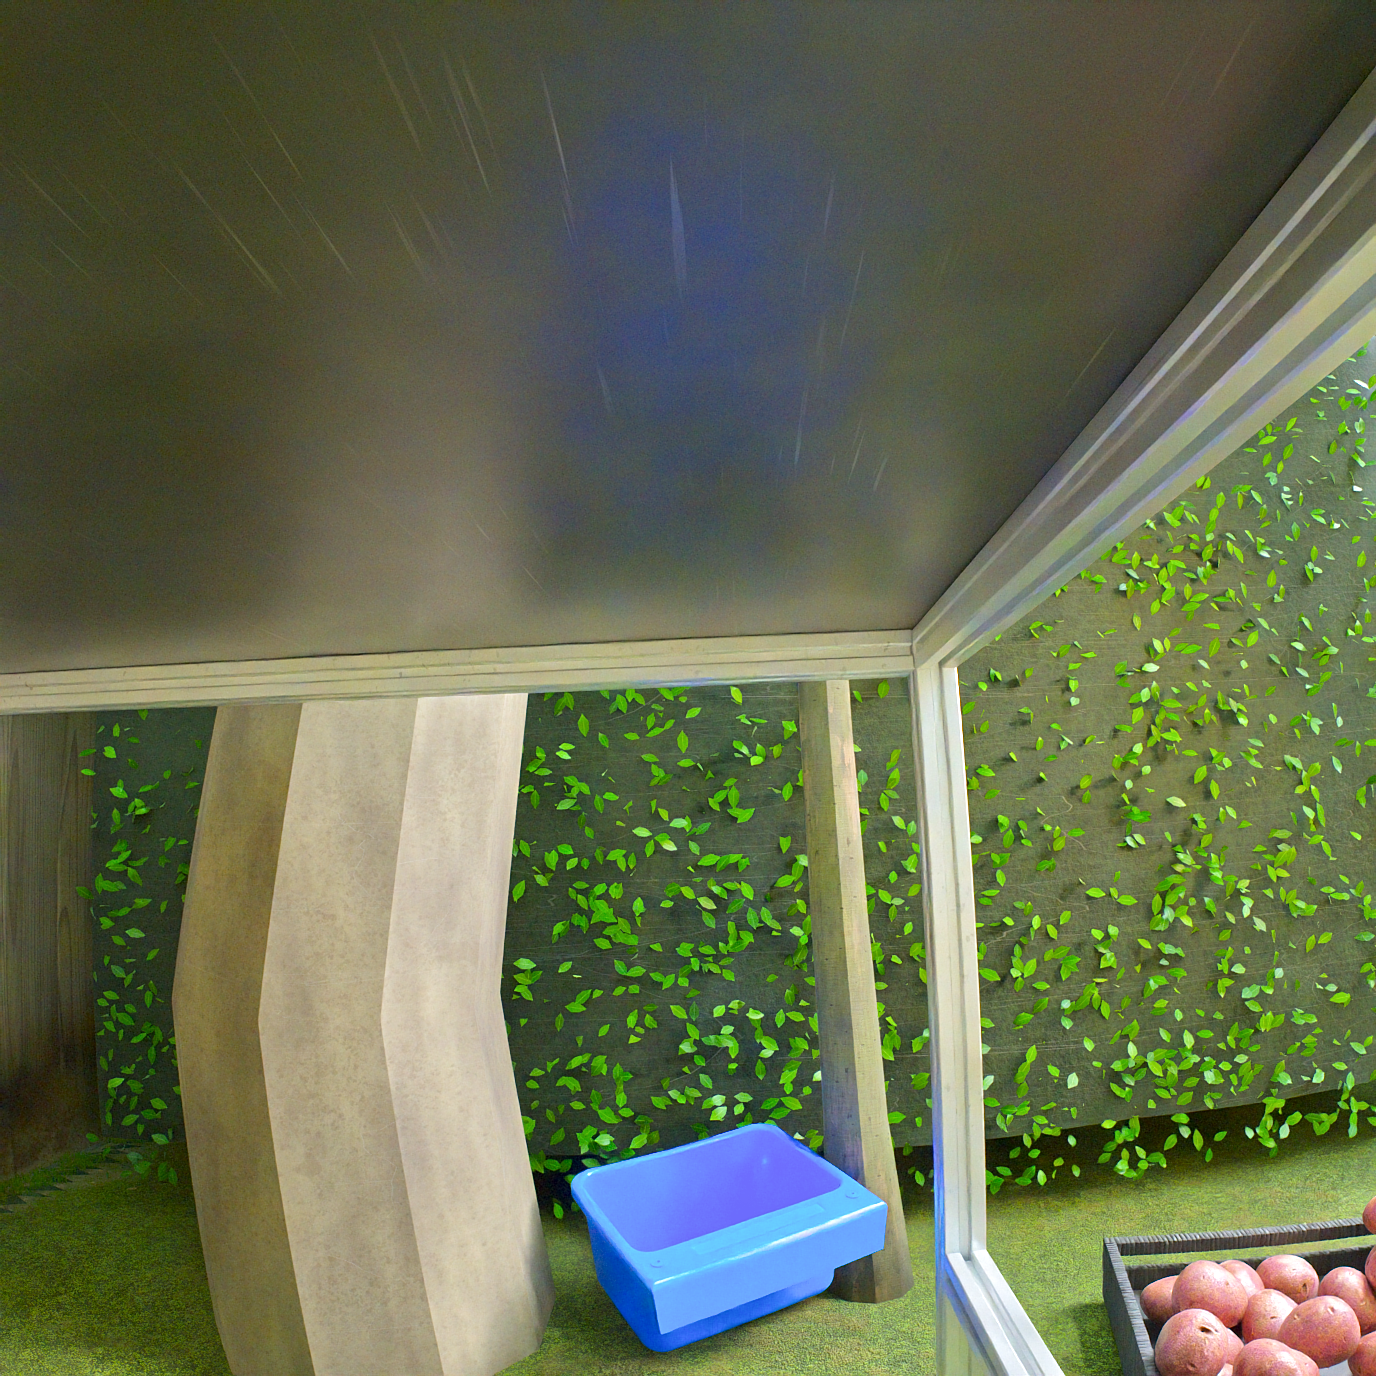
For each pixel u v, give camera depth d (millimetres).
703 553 533
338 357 293
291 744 889
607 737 1279
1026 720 1272
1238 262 237
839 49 175
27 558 464
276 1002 831
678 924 1234
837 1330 890
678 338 296
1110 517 398
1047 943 1218
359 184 209
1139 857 1241
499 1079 988
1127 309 278
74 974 1418
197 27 152
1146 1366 636
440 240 236
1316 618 1303
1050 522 418
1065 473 394
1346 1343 605
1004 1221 1137
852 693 1287
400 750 919
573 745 1277
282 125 185
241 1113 810
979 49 174
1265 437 1352
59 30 144
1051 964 1213
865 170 215
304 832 872
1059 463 401
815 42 173
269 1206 780
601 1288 1012
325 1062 830
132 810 1256
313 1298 756
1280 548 1329
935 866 720
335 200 214
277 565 513
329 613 629
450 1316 799
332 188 210
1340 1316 620
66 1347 750
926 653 705
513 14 162
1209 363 262
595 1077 1200
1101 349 305
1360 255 186
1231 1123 1395
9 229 202
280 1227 772
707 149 207
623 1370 823
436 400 330
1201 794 1264
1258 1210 1042
